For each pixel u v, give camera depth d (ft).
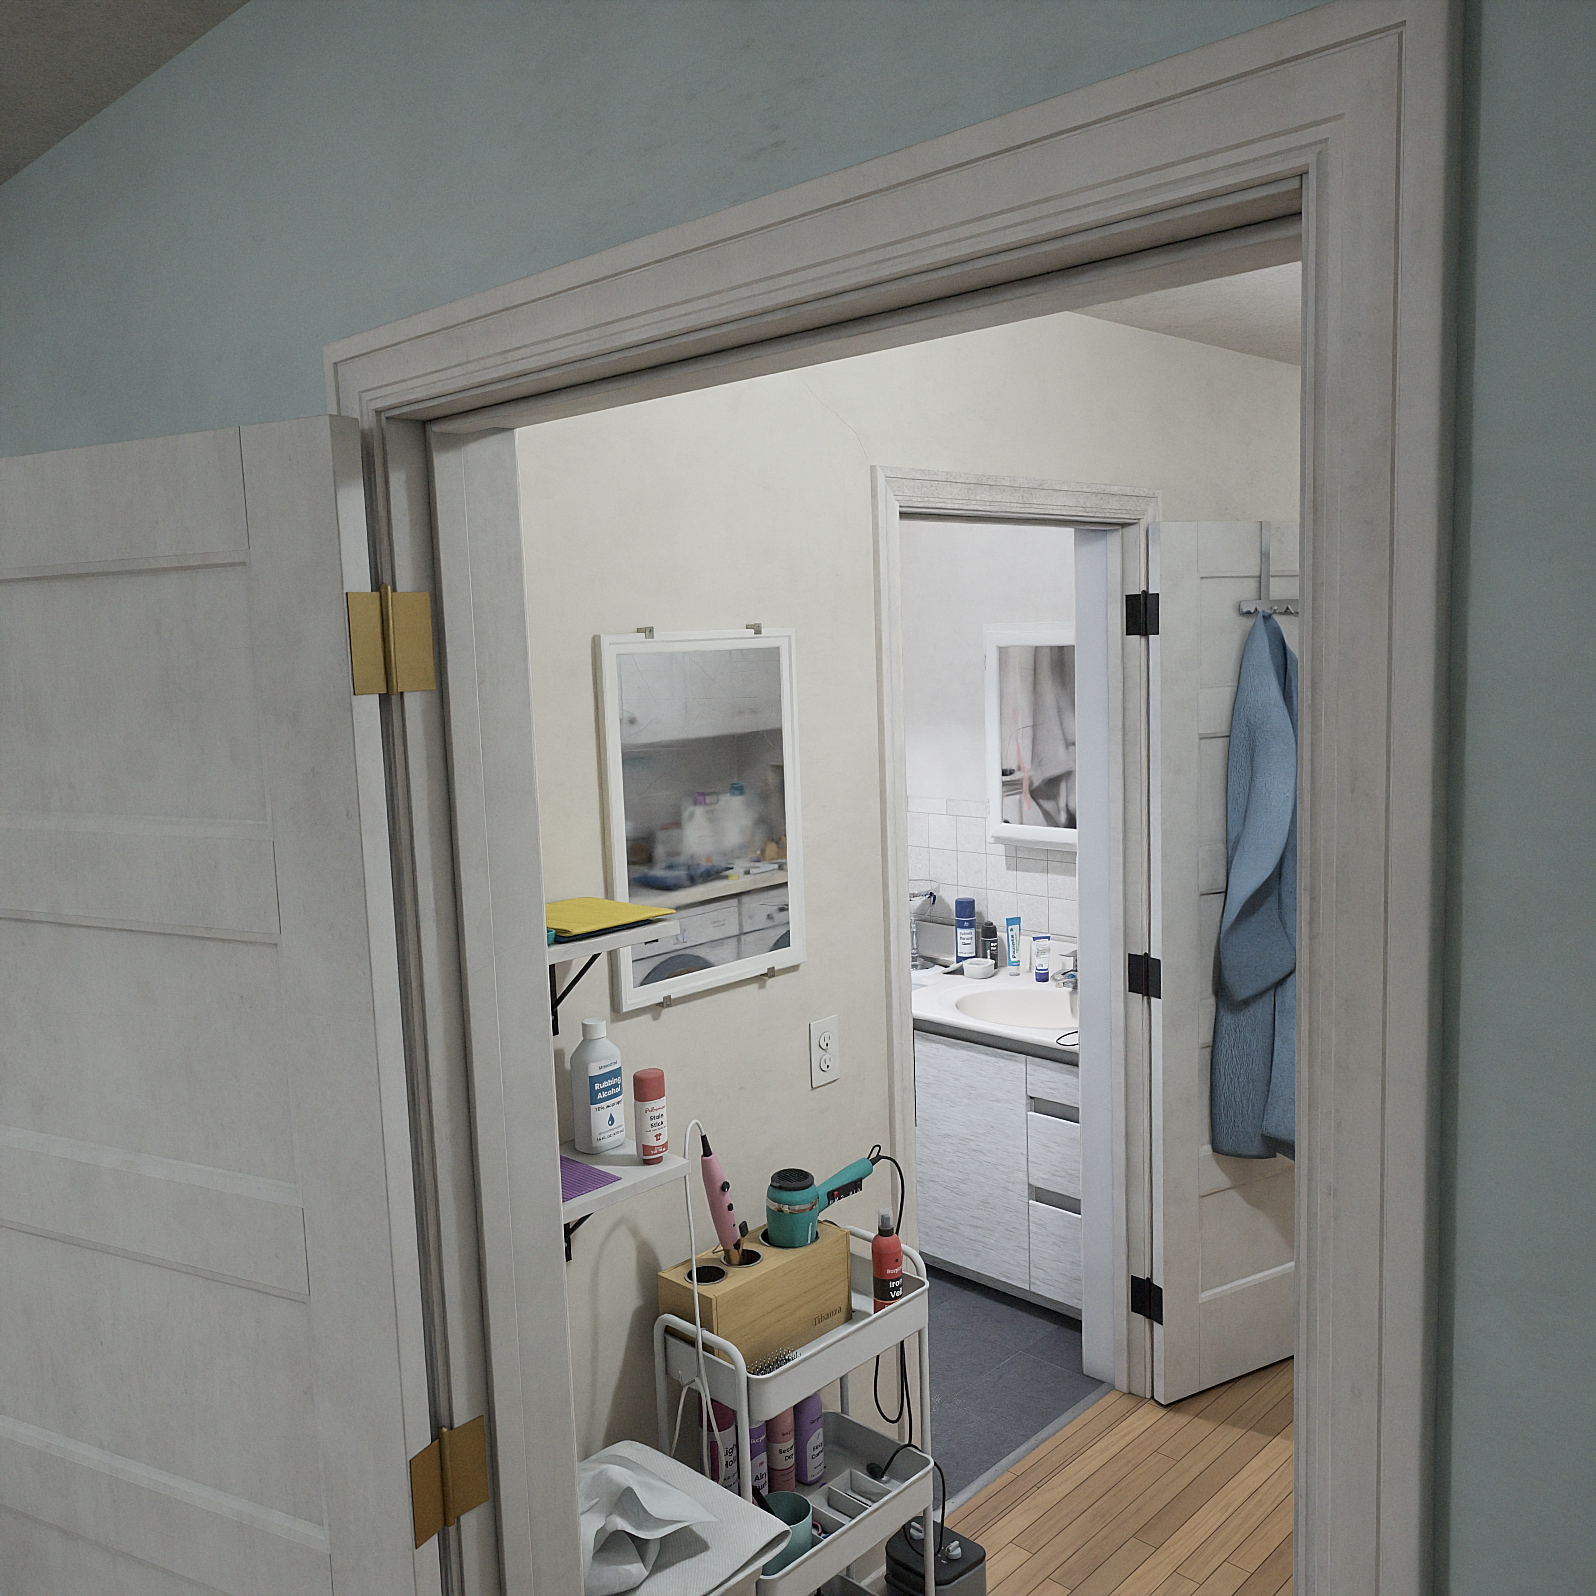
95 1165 4.876
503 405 3.949
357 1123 4.270
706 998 7.338
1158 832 10.215
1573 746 2.025
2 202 6.082
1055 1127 11.783
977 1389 11.105
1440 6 1.989
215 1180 4.614
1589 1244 2.085
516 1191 4.647
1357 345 2.142
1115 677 10.324
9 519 4.662
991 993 13.346
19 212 5.959
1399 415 2.091
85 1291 5.044
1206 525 10.139
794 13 2.884
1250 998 10.416
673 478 6.973
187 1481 4.907
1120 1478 9.900
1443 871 2.160
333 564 4.037
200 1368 4.804
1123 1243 10.827
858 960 8.185
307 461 4.033
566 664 6.574
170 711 4.472
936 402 8.395
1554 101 1.953
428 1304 4.503
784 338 3.180
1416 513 2.086
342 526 4.026
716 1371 6.738
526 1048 4.642
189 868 4.473
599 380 3.649
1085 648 10.512
